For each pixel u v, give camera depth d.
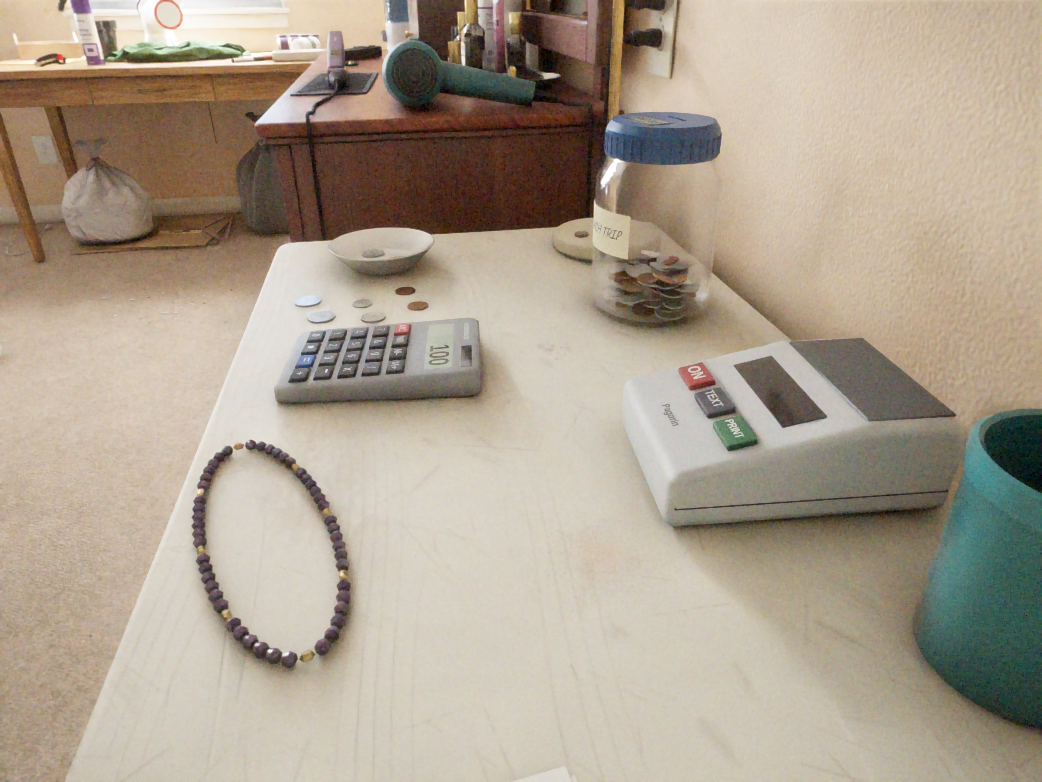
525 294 0.680
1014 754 0.268
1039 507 0.242
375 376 0.504
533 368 0.547
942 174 0.439
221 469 0.435
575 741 0.275
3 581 1.408
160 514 1.584
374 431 0.471
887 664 0.305
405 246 0.777
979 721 0.281
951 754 0.269
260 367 0.553
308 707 0.289
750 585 0.346
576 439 0.460
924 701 0.289
